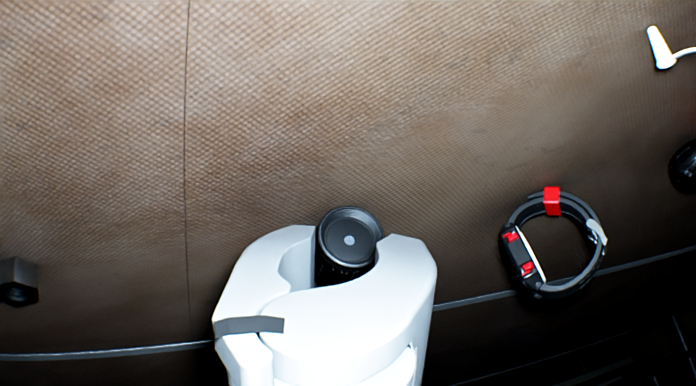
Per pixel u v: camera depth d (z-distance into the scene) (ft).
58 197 0.789
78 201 0.814
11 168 0.698
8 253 0.869
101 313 1.174
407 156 0.972
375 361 0.569
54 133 0.675
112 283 1.068
